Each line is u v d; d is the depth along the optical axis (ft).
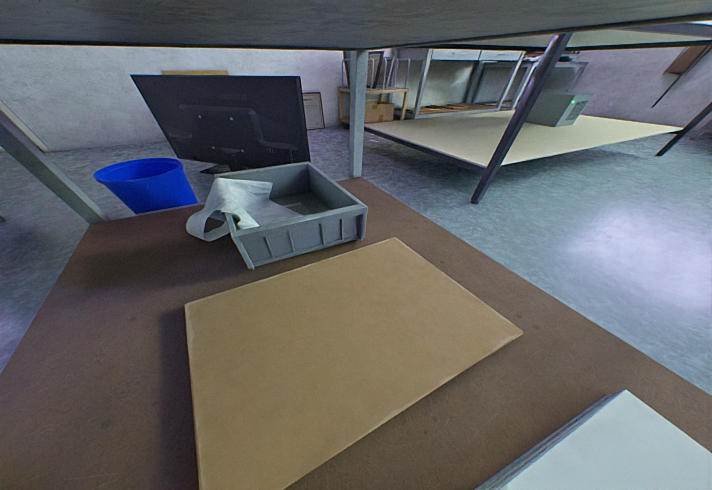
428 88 9.262
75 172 4.950
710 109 4.919
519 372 1.255
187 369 1.272
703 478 0.843
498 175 4.753
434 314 1.479
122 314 1.555
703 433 1.045
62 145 6.172
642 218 3.407
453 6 0.693
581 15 0.824
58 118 5.807
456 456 0.986
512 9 0.732
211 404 1.089
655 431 0.952
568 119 5.418
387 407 1.077
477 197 3.662
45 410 1.122
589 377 1.234
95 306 1.608
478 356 1.265
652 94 8.346
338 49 2.251
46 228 3.238
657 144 6.572
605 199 3.892
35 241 2.997
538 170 4.973
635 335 1.934
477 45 5.574
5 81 5.108
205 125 4.208
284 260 1.983
